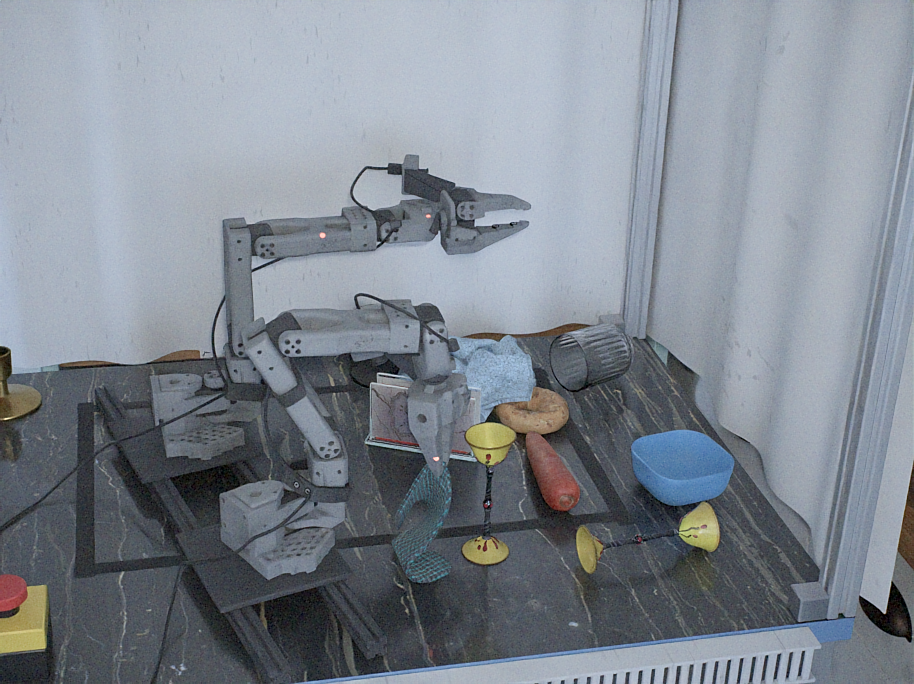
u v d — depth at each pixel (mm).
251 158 1740
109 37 1631
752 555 1474
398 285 1847
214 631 1337
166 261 1791
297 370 1340
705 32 1687
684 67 1746
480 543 1454
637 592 1411
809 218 1462
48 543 1458
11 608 1249
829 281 1432
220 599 1338
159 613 1359
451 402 1375
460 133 1781
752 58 1586
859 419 1287
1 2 1600
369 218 1533
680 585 1424
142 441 1593
